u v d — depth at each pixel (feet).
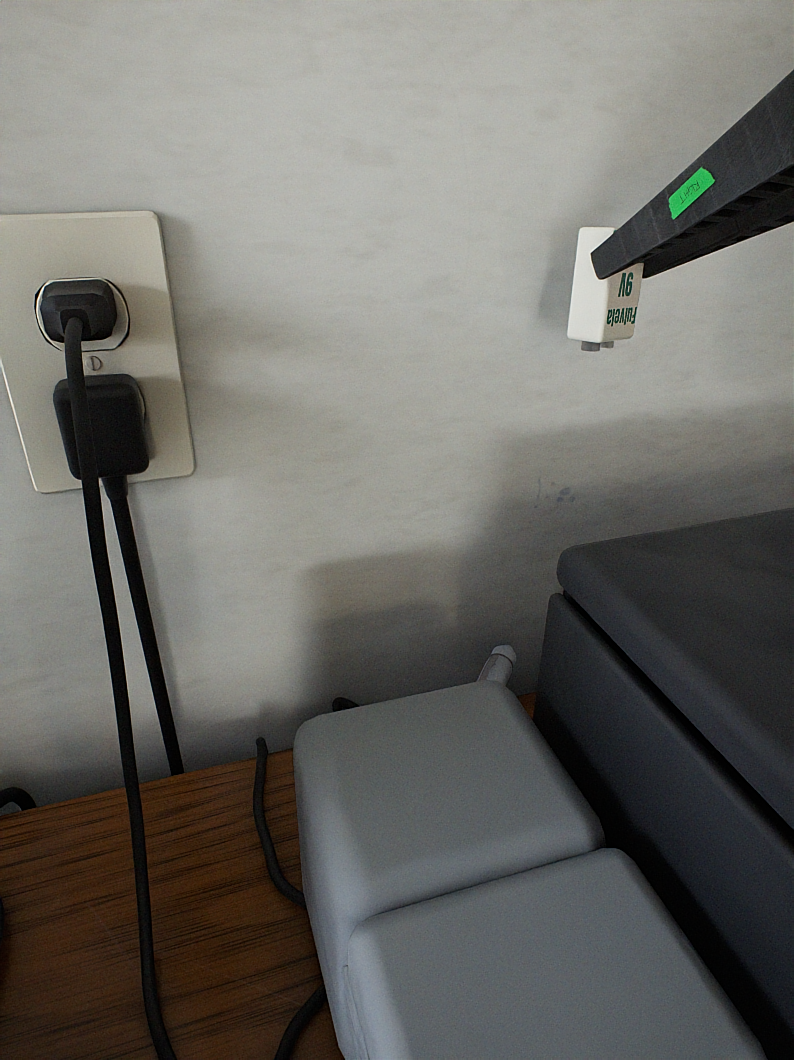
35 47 0.808
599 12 0.969
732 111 1.093
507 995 0.575
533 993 0.577
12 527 1.059
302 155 0.942
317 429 1.133
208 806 1.165
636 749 0.721
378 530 1.260
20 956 0.953
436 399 1.172
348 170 0.968
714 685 0.613
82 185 0.883
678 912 0.693
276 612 1.277
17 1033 0.872
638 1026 0.556
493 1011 0.565
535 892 0.654
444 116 0.972
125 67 0.841
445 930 0.622
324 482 1.182
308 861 0.845
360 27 0.894
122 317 0.951
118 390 0.926
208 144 0.904
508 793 0.751
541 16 0.950
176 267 0.960
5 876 1.055
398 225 1.022
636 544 0.817
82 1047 0.859
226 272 0.982
